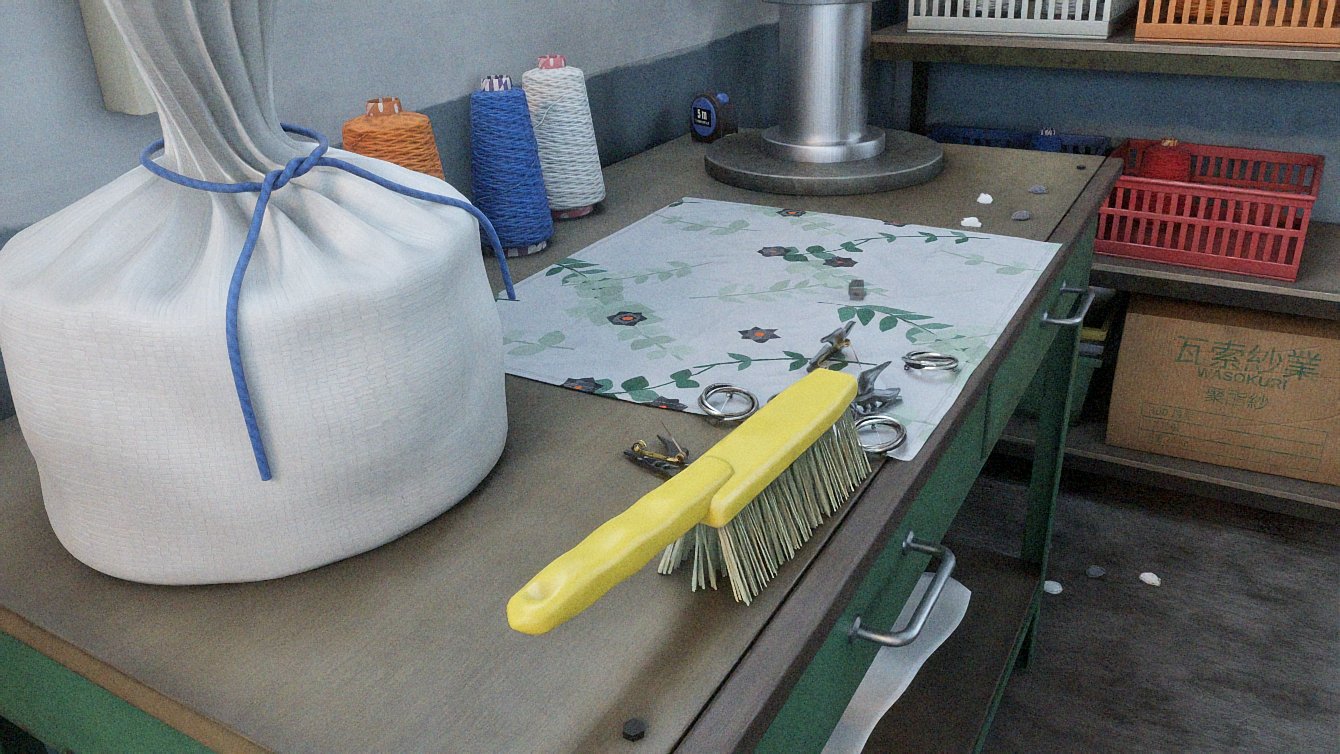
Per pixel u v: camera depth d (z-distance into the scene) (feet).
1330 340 5.598
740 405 2.239
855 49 3.879
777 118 5.860
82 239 1.619
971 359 2.418
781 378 2.356
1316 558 5.912
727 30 5.138
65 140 2.371
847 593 1.691
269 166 1.788
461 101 3.537
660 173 4.196
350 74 3.086
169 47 1.573
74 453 1.639
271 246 1.696
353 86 3.105
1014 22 5.728
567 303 2.853
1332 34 5.016
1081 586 5.776
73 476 1.666
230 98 1.716
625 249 3.276
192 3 1.538
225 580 1.699
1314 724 4.740
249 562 1.686
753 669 1.479
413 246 1.752
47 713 1.981
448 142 3.519
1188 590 5.699
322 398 1.630
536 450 2.100
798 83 3.948
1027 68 7.068
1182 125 6.716
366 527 1.759
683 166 4.292
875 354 2.465
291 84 2.904
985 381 2.399
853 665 2.020
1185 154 6.156
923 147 4.138
